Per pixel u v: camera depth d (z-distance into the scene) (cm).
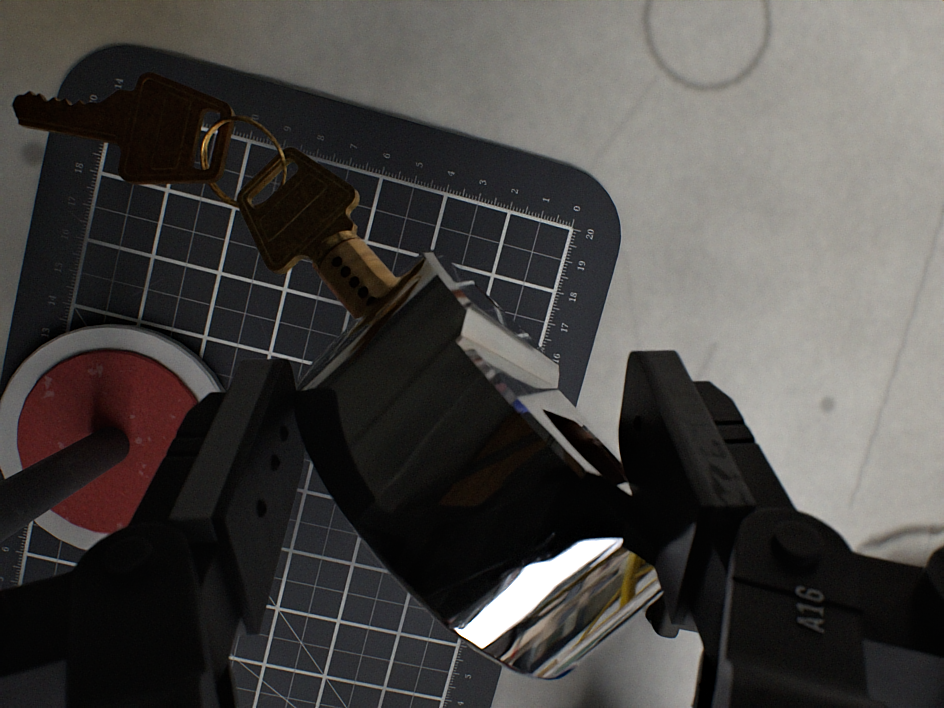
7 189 25.1
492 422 9.2
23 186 25.2
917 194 28.0
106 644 6.3
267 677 28.0
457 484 9.2
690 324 27.9
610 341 27.7
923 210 28.1
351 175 25.9
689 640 29.6
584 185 26.6
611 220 26.9
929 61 27.4
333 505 27.3
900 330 28.7
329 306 26.4
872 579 7.4
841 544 7.2
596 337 27.6
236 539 8.2
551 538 9.2
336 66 25.6
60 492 20.2
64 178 25.1
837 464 29.2
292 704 28.2
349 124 25.7
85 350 25.1
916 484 29.6
